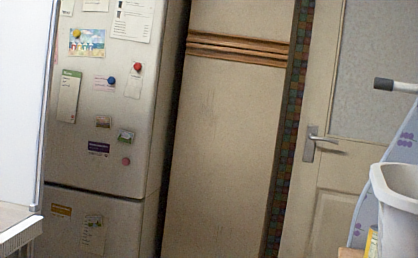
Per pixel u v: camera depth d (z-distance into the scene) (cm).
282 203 285.4
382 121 250.8
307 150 257.3
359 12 247.7
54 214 240.4
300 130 257.5
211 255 258.3
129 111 229.3
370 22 247.1
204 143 253.0
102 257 238.8
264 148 248.5
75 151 235.4
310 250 263.5
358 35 248.9
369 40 248.1
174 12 237.5
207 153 253.3
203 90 250.4
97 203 236.3
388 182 121.9
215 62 248.1
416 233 94.1
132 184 232.5
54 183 245.4
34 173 165.2
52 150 237.3
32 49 163.0
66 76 231.3
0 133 167.8
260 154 249.1
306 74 254.2
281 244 264.9
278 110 245.6
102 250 238.0
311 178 258.7
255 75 245.7
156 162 246.3
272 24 241.9
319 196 259.9
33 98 164.6
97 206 236.4
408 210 92.1
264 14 242.0
